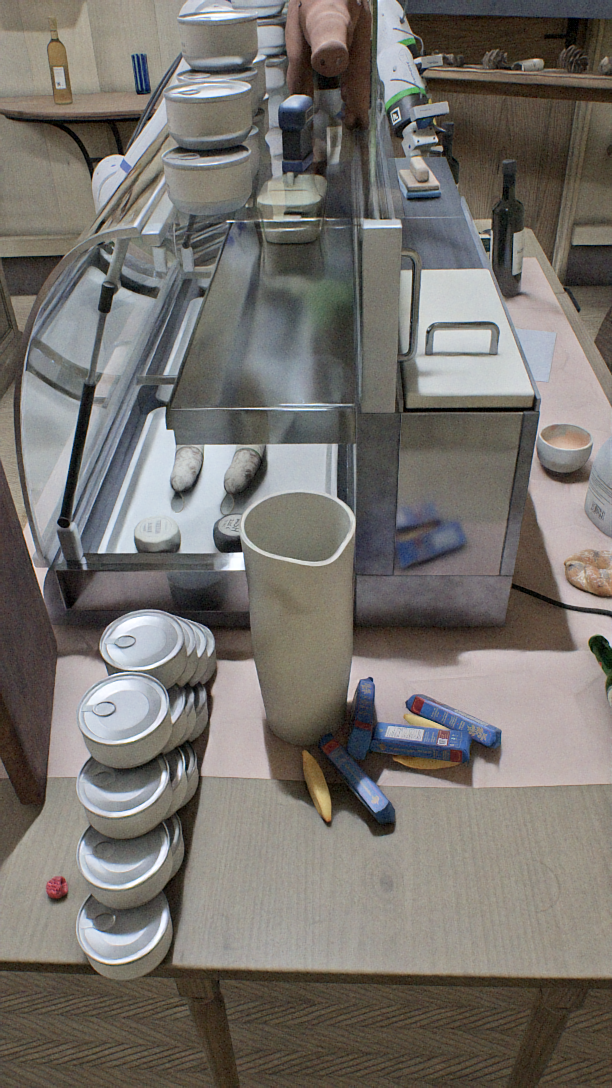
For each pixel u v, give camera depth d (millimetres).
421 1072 1337
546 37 3262
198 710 964
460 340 993
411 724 974
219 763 960
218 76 876
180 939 801
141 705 784
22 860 872
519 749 960
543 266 2130
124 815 743
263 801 919
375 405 902
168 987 1458
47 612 1067
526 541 1257
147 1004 1436
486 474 951
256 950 790
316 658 869
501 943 786
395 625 1109
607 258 3765
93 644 1119
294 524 891
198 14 906
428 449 934
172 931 792
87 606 1113
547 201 3722
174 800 833
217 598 1092
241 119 799
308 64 1003
